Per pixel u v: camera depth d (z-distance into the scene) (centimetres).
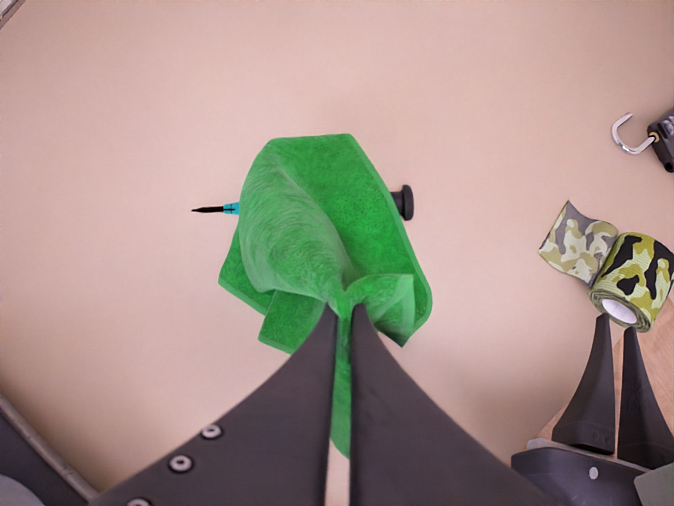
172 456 5.1
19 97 29.0
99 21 29.5
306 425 6.0
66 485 22.5
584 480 14.3
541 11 28.6
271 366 26.5
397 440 5.6
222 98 28.3
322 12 28.8
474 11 28.7
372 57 28.4
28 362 26.8
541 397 25.8
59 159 28.3
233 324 26.8
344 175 26.2
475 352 26.3
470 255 26.9
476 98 27.9
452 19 28.6
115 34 29.3
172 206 27.7
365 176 26.0
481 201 27.2
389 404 6.6
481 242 27.0
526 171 27.3
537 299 26.5
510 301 26.5
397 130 27.8
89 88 28.8
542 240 26.9
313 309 23.8
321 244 13.6
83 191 28.0
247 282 26.5
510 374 26.1
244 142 28.0
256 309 26.7
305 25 28.8
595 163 27.3
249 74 28.5
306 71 28.4
